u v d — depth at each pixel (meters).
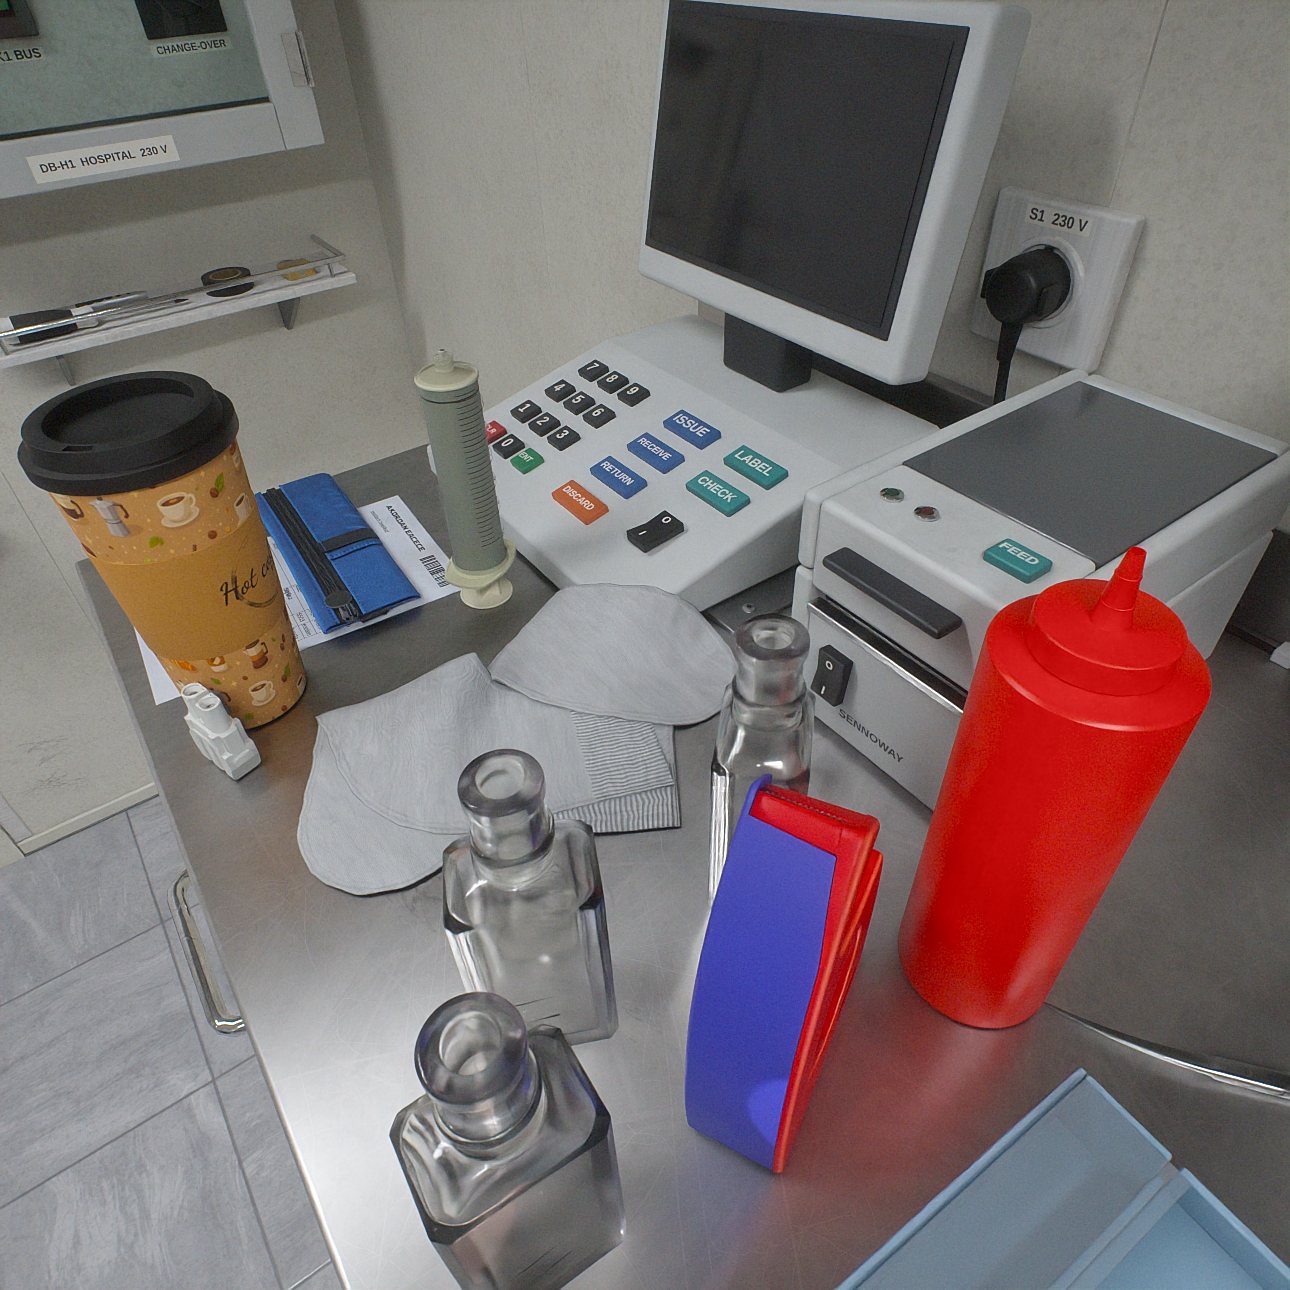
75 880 1.472
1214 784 0.393
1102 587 0.234
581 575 0.490
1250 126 0.399
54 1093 1.208
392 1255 0.268
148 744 0.435
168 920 1.408
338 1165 0.288
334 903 0.363
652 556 0.487
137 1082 1.216
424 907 0.360
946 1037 0.312
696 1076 0.256
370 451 1.505
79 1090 1.210
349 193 1.274
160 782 0.416
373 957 0.344
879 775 0.404
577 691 0.441
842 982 0.292
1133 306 0.473
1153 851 0.367
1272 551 0.445
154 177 1.130
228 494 0.369
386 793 0.399
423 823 0.386
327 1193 0.282
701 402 0.573
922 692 0.355
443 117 1.027
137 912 1.421
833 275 0.493
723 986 0.233
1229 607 0.419
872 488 0.363
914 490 0.360
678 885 0.363
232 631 0.399
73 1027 1.279
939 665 0.340
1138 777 0.223
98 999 1.310
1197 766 0.401
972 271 0.544
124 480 0.332
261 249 1.245
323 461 1.465
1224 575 0.385
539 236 0.957
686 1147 0.288
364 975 0.338
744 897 0.226
